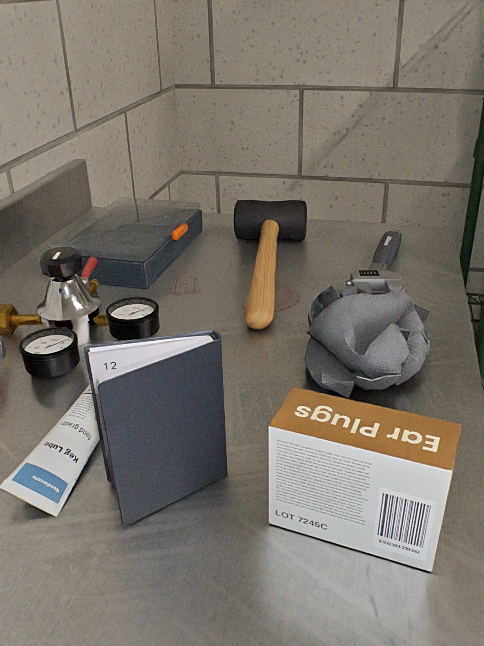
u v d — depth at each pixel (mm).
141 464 402
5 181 817
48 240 889
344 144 1388
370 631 345
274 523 414
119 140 1151
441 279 746
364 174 1410
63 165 948
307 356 584
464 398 536
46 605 364
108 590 373
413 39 1251
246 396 546
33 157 876
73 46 951
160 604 364
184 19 1334
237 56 1347
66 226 938
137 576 382
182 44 1361
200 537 409
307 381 565
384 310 580
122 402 373
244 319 645
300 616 355
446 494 346
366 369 529
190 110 1430
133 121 1204
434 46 1248
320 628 348
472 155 1335
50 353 554
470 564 383
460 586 369
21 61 822
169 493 429
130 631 349
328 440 362
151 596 369
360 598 364
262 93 1374
